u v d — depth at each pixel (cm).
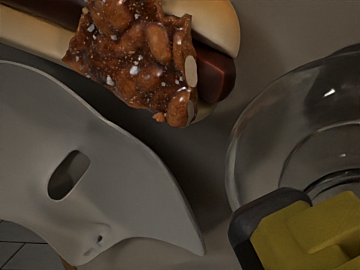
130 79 17.8
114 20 16.4
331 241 5.6
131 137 21.1
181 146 25.6
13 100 25.0
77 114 23.3
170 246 30.4
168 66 17.1
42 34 19.2
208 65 17.4
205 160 25.7
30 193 28.1
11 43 19.3
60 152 27.6
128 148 25.1
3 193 28.5
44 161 27.8
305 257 5.5
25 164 28.2
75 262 29.6
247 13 20.5
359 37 19.9
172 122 17.7
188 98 17.2
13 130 27.2
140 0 15.7
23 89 23.2
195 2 16.6
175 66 16.7
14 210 28.5
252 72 22.0
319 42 20.4
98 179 27.9
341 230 5.6
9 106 25.7
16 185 28.4
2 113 26.3
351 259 5.3
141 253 31.5
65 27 19.3
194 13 16.5
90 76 18.7
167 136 25.4
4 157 28.0
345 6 19.3
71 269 34.2
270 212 6.3
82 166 28.2
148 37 16.4
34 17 19.2
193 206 27.9
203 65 17.4
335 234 5.6
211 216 28.0
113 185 28.2
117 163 27.0
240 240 6.3
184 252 30.4
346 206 5.9
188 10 16.5
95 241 31.2
